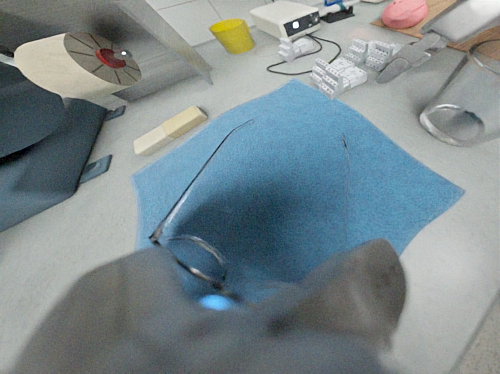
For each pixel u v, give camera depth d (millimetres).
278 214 157
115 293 53
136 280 57
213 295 125
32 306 135
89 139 254
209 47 478
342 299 62
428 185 157
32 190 174
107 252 155
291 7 434
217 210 167
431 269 120
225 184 185
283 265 132
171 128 237
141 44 285
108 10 240
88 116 276
